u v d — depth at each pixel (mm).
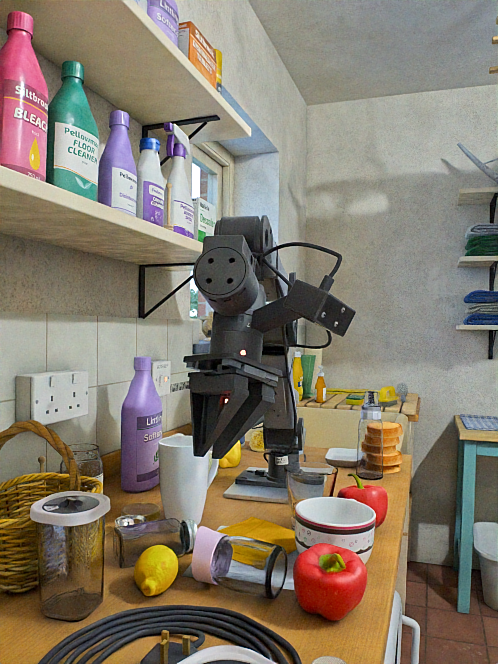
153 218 998
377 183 2727
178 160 1120
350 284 2777
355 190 2766
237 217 631
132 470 989
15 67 654
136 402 995
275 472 1021
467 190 2344
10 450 838
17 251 859
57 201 622
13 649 490
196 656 301
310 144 2848
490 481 2541
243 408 590
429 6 1915
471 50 2218
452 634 1985
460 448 2532
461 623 2063
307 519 662
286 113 2448
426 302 2646
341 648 506
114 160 875
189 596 607
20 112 659
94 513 547
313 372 2611
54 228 779
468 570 2137
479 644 1916
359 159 2758
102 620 539
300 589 555
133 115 1162
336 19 2024
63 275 972
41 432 664
